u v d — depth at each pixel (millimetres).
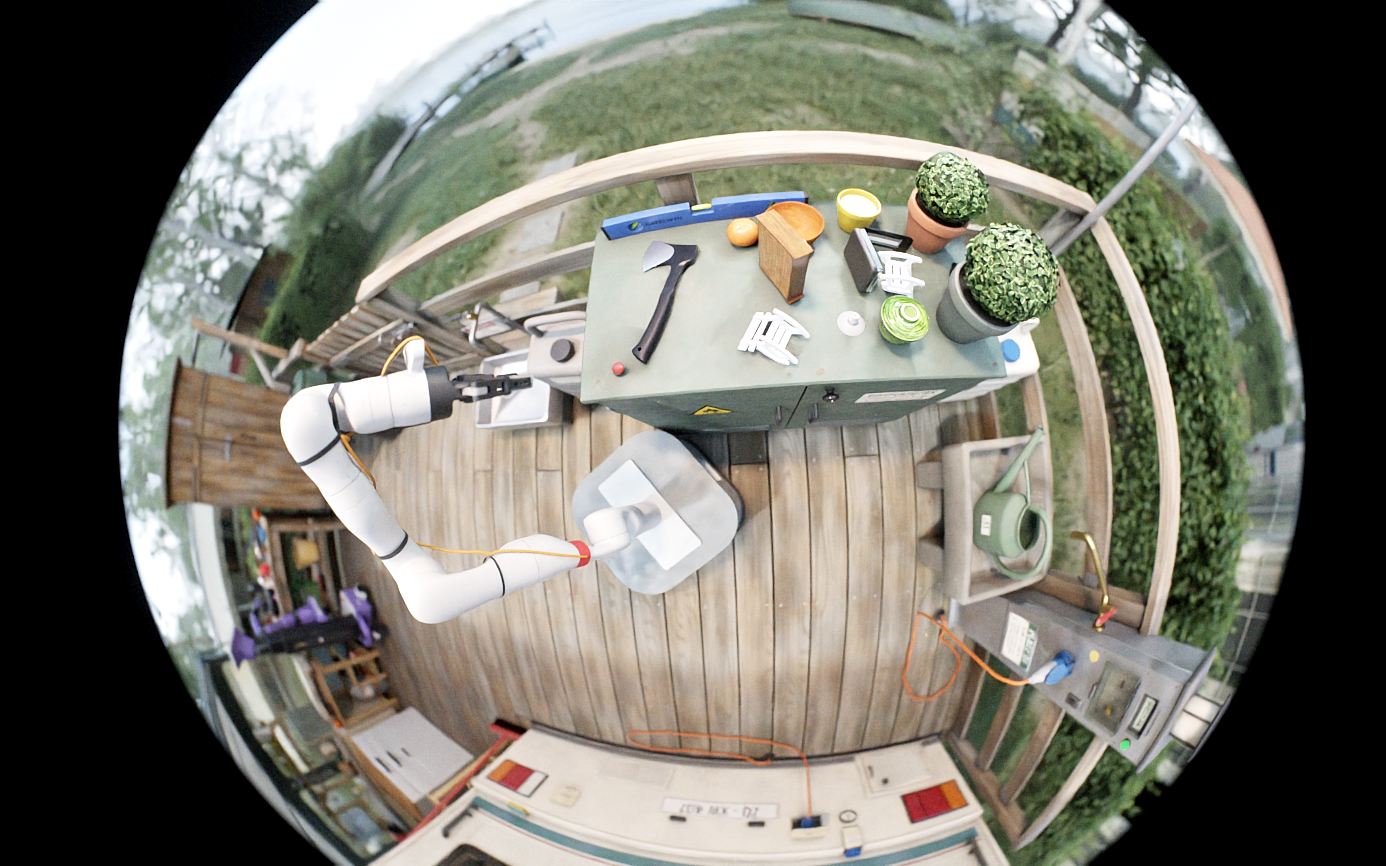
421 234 2739
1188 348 460
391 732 951
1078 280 1347
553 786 770
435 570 361
